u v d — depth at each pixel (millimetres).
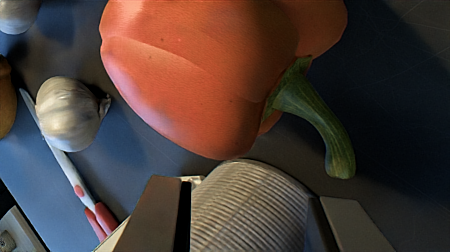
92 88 351
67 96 325
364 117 207
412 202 206
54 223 498
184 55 179
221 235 224
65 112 324
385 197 214
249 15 169
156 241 83
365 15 191
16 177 526
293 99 181
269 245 220
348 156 178
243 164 262
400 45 185
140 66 191
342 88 209
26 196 526
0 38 428
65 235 489
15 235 1647
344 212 90
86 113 329
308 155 236
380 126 203
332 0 179
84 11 323
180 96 180
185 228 88
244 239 221
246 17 169
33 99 426
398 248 219
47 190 479
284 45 170
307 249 96
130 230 86
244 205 236
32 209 528
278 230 226
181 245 83
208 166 292
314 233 90
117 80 205
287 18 175
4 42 425
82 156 401
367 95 202
